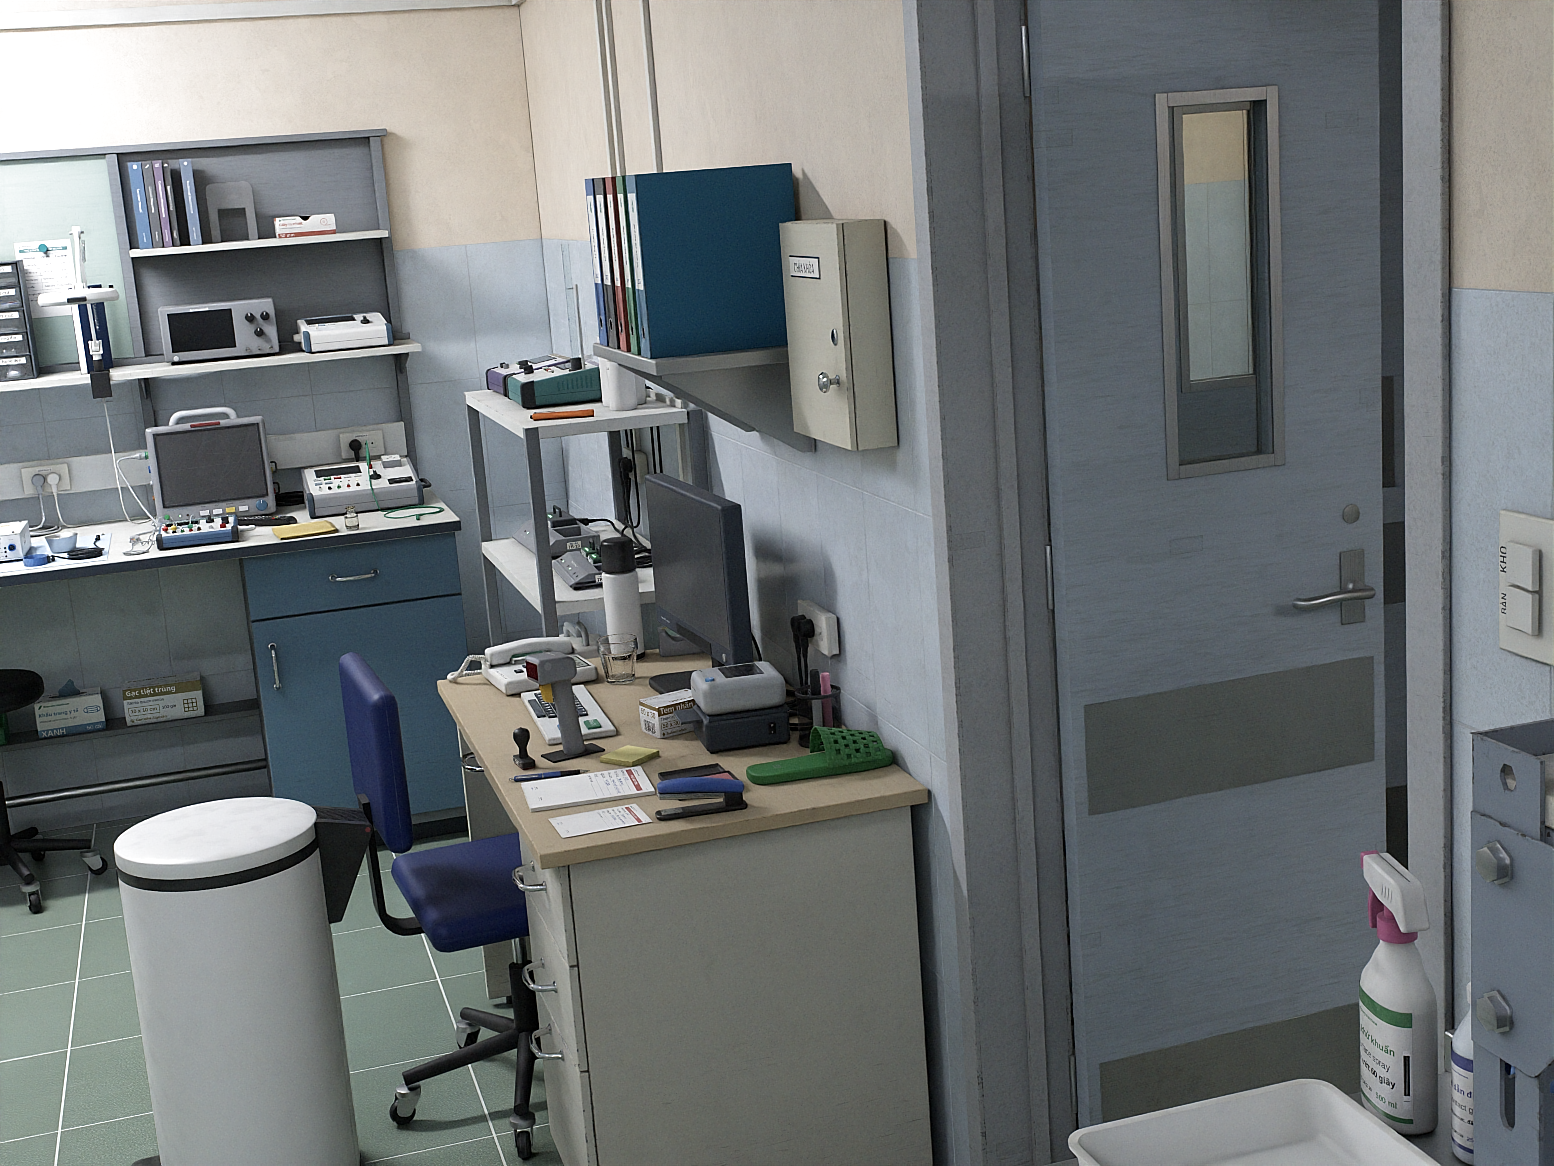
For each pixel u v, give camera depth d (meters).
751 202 3.399
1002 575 2.977
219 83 5.514
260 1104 3.340
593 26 4.820
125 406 5.589
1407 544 1.811
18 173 5.368
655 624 5.031
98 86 5.422
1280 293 2.991
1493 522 1.703
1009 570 2.966
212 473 5.379
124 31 5.418
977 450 2.928
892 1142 3.285
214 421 5.381
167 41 5.455
